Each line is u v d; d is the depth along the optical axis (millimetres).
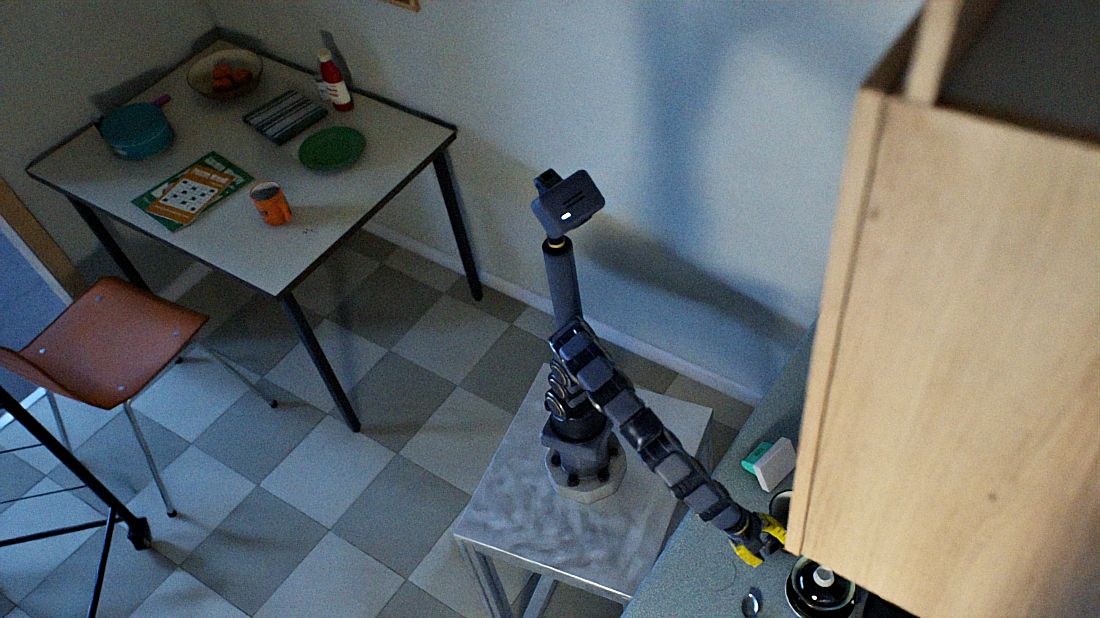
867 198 657
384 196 2649
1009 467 776
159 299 2889
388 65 2816
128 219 2691
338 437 3055
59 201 3032
